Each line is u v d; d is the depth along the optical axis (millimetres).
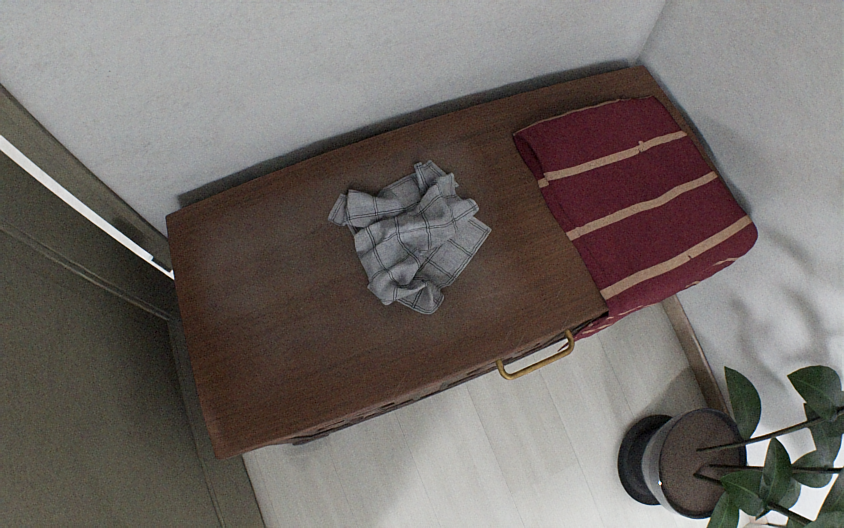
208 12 491
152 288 900
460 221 701
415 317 668
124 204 728
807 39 503
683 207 719
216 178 801
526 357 1140
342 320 666
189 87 586
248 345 651
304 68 653
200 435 871
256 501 1008
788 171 647
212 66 573
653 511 989
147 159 673
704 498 798
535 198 737
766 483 545
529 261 698
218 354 646
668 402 1090
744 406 669
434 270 690
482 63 796
